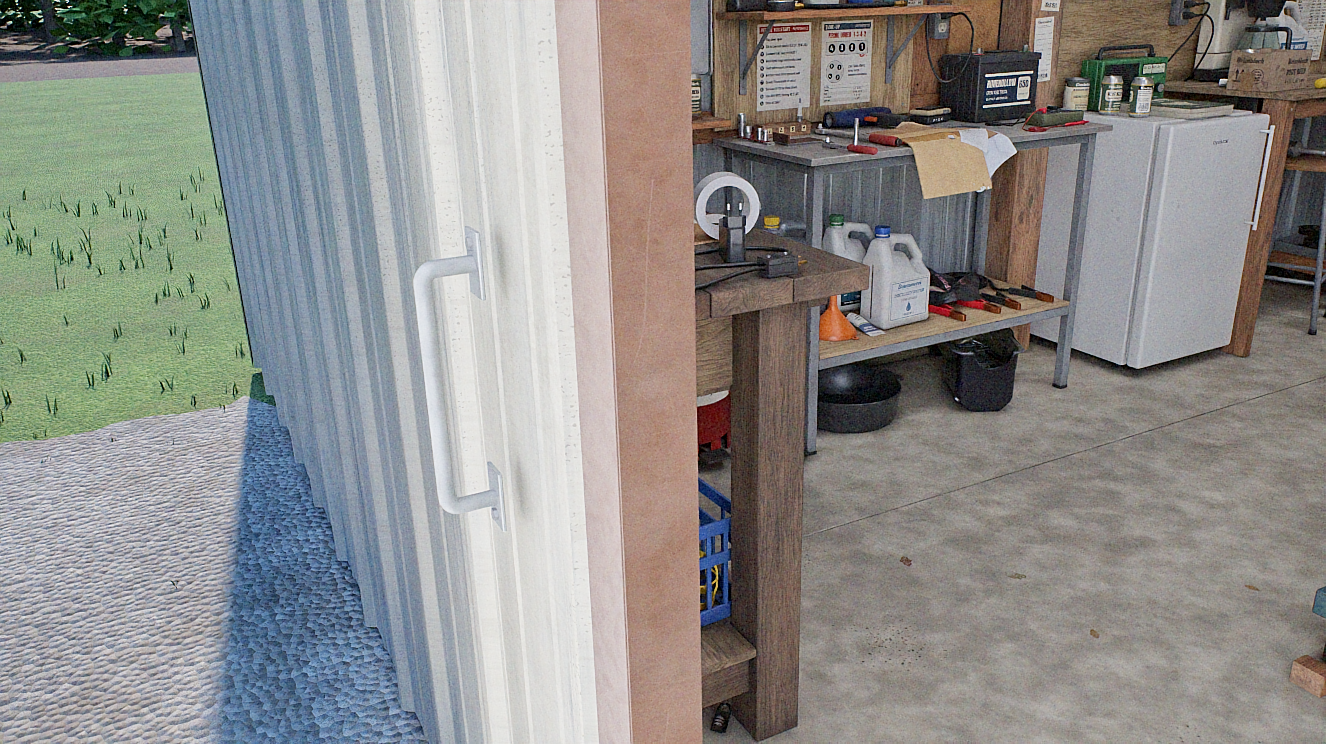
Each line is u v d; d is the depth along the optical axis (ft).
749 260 5.194
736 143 9.448
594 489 2.417
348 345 5.799
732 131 9.931
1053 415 10.297
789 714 5.974
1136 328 10.989
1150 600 7.182
